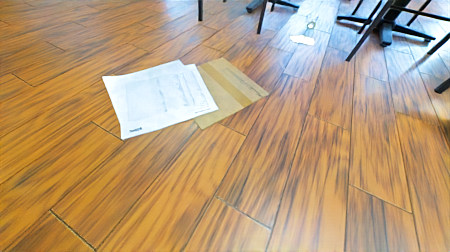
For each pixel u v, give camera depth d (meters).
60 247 0.312
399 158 0.485
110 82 0.600
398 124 0.571
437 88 0.700
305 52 0.849
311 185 0.418
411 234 0.364
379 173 0.451
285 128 0.527
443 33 1.149
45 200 0.359
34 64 0.646
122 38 0.816
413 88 0.712
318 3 1.400
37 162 0.409
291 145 0.489
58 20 0.892
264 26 1.023
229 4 1.236
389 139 0.527
